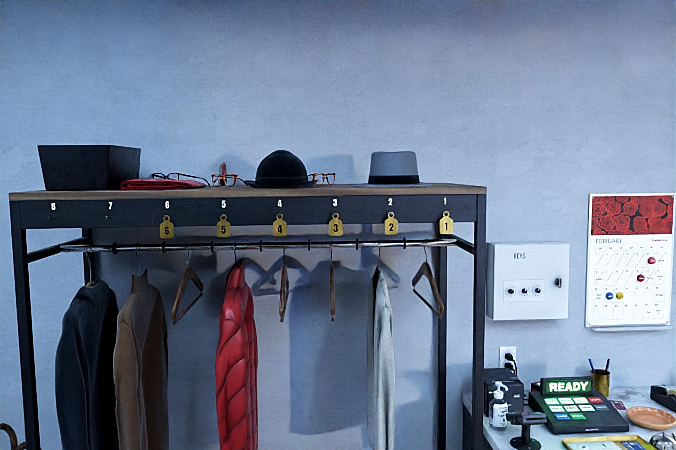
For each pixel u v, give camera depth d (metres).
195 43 2.199
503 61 2.257
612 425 1.992
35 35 2.170
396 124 2.263
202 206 1.706
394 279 2.324
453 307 2.346
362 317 2.333
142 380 2.062
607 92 2.288
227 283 1.931
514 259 2.249
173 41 2.195
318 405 2.362
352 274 2.314
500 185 2.305
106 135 2.218
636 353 2.401
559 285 2.241
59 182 1.778
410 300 2.335
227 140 2.240
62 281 2.266
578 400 2.129
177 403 2.335
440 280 2.282
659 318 2.381
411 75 2.247
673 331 2.398
